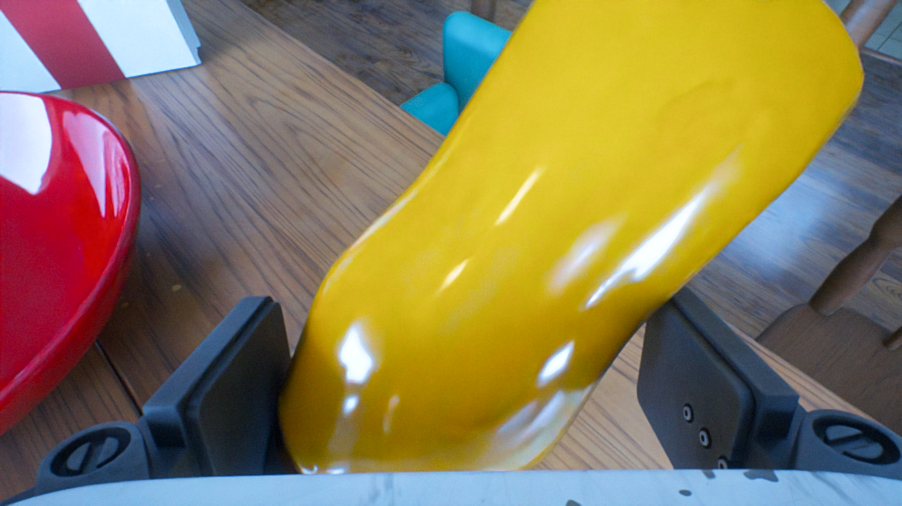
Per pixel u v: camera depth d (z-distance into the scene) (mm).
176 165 267
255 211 246
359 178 260
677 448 94
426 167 99
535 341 86
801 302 1084
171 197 253
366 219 242
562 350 87
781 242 1185
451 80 544
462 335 85
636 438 178
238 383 87
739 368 75
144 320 210
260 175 262
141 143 279
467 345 85
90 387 192
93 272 208
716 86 80
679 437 93
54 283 210
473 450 87
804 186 1295
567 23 85
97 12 283
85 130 215
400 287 87
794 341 532
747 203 87
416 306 86
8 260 218
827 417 69
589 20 84
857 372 510
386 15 1857
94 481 61
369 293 89
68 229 224
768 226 1215
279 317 107
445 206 89
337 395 89
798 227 1212
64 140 223
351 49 1719
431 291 86
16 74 296
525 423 88
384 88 1580
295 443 92
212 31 351
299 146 275
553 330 86
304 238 236
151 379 194
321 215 244
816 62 80
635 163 82
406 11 1873
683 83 80
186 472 73
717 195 84
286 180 259
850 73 83
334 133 282
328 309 93
